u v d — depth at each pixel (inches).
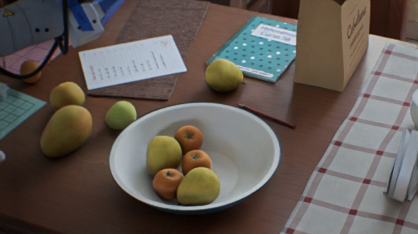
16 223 60.99
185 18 82.39
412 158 62.03
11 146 67.21
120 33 80.26
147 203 58.36
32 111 70.67
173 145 63.21
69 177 64.37
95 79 74.18
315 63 72.71
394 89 73.54
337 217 61.23
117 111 67.89
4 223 61.61
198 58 77.20
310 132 68.93
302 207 61.96
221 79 71.71
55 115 65.98
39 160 65.89
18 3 48.13
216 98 72.43
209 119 67.32
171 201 61.89
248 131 66.17
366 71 75.79
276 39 79.18
